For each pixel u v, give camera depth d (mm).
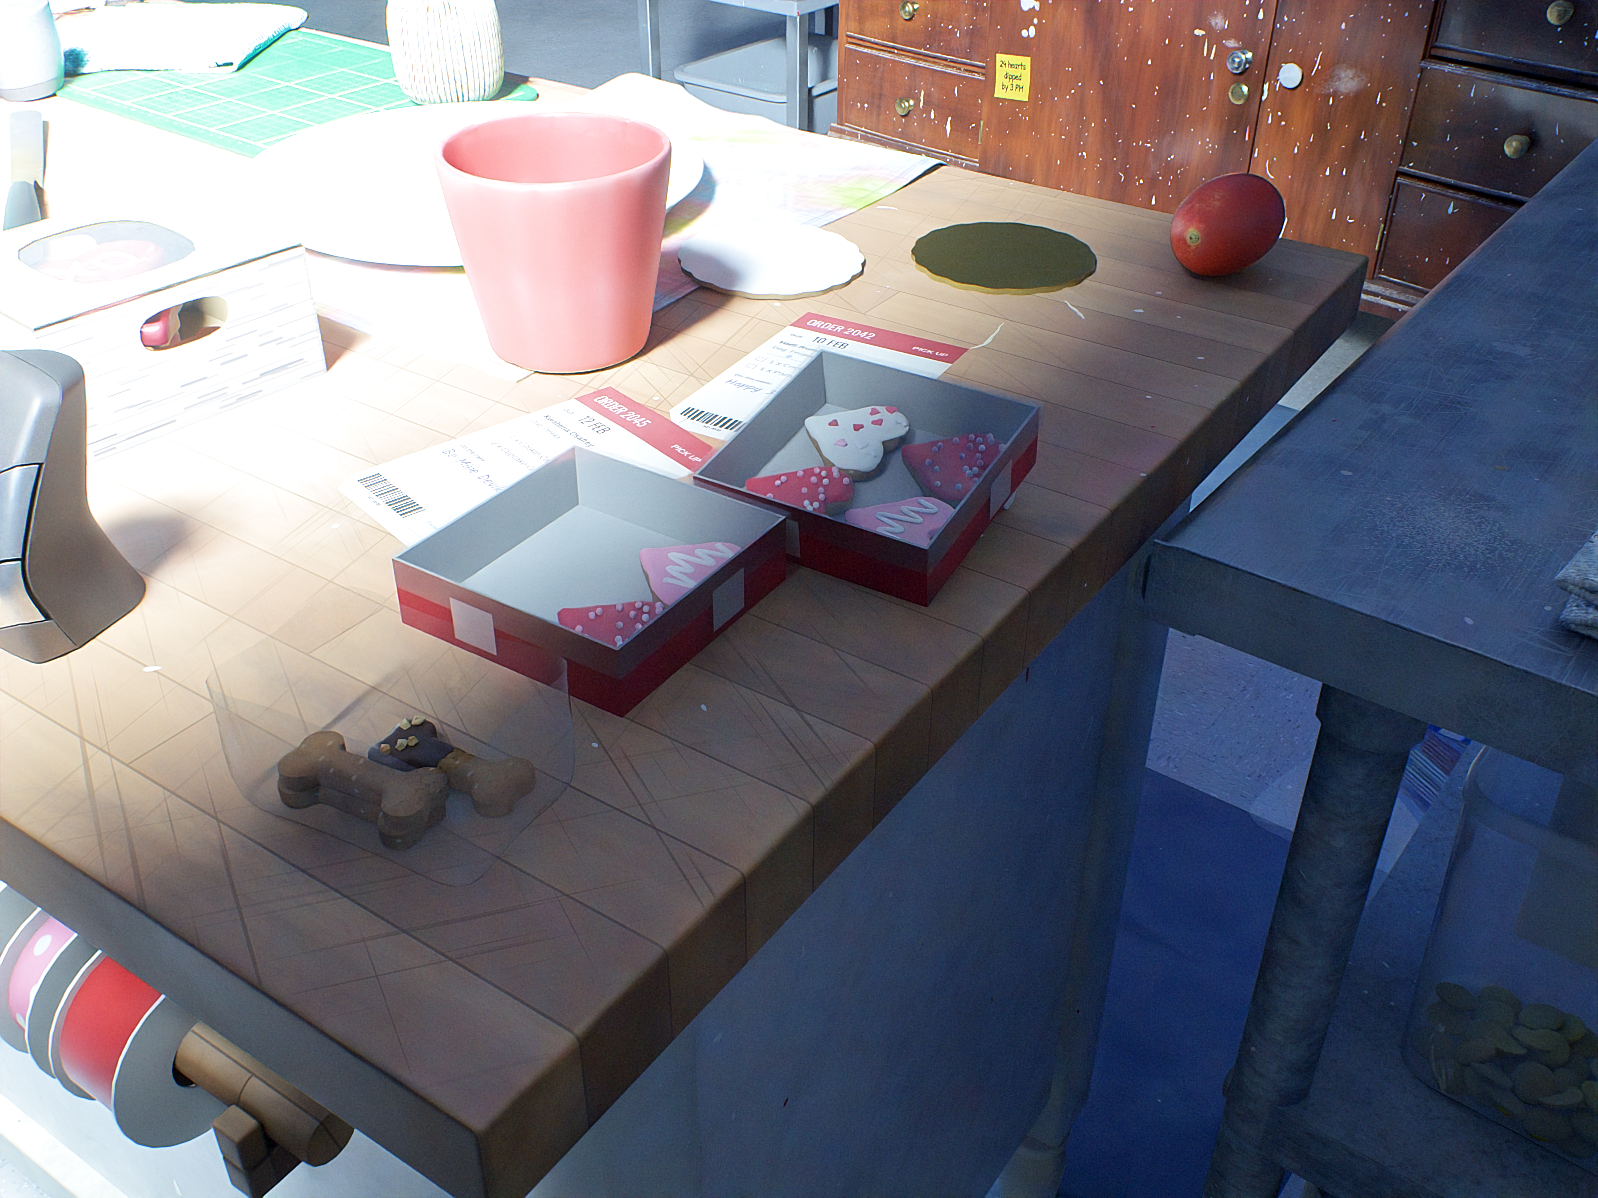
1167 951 1620
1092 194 2791
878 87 3043
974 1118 1040
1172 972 1596
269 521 601
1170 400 695
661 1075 591
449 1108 372
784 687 513
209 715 499
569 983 405
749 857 445
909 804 750
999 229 866
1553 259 883
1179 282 812
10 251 666
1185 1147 1417
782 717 500
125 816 458
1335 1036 854
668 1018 429
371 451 649
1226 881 1708
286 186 894
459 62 1029
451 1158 382
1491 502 649
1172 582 628
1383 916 932
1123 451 654
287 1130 559
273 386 693
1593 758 549
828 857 486
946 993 898
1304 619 598
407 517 604
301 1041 403
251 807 461
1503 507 646
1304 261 838
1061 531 598
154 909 426
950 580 569
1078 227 880
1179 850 1749
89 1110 1050
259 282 668
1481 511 643
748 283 794
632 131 722
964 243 848
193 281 644
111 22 1224
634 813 460
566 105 1000
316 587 562
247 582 564
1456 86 2257
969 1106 1020
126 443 648
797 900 477
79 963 605
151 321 683
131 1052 569
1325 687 683
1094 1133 1429
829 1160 821
